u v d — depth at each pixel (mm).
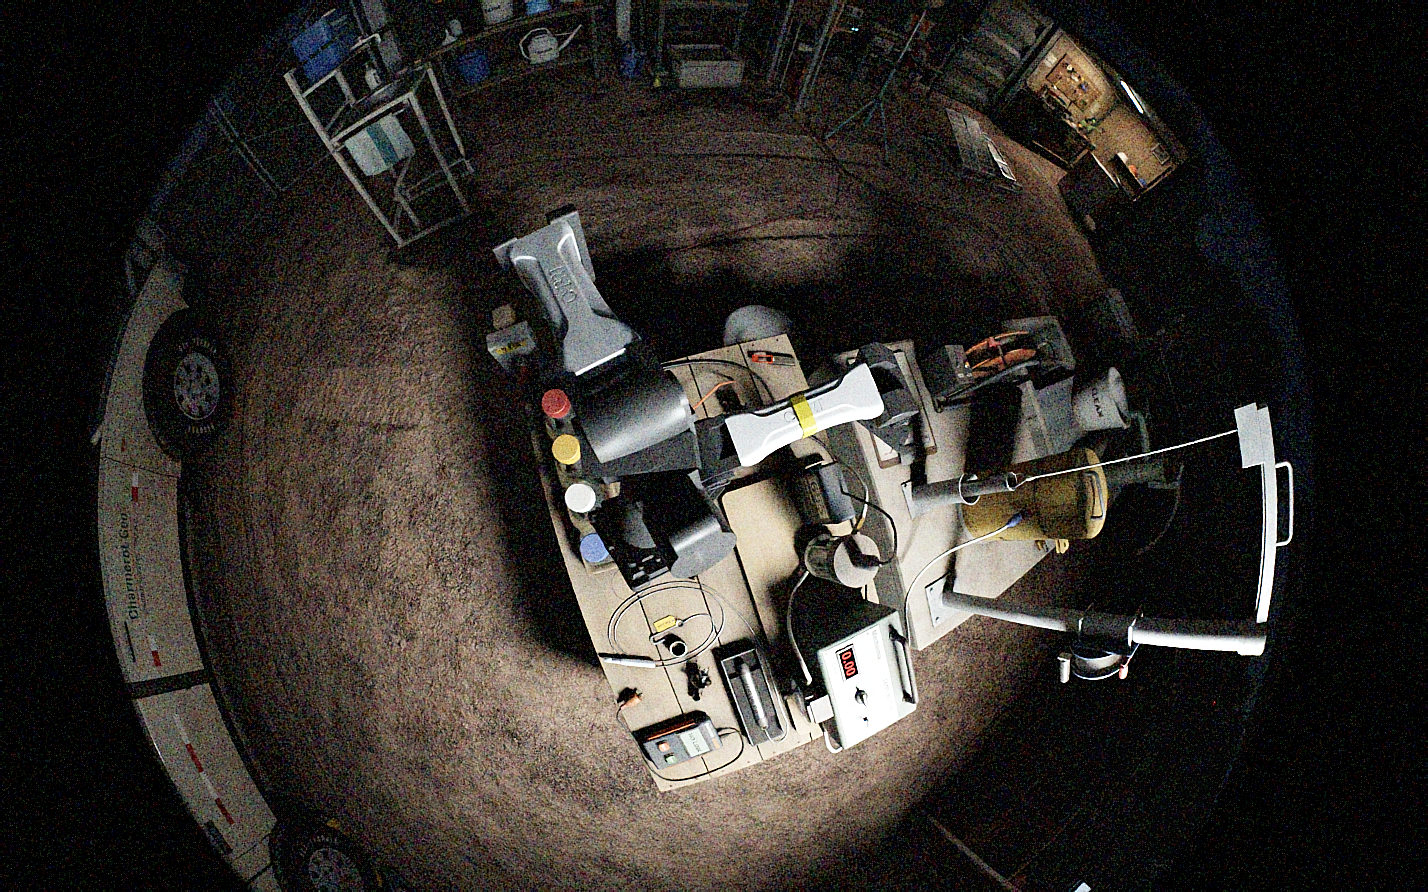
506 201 1459
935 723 1295
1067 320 1838
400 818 915
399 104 672
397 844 856
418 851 876
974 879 1101
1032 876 494
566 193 1495
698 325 1443
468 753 1076
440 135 1519
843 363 987
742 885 1070
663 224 1509
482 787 1051
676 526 251
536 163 1516
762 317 1249
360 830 812
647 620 694
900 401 380
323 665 1019
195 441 717
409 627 1136
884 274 1605
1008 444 1027
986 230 1840
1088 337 1867
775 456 768
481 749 1089
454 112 1571
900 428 800
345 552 1136
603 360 252
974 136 1687
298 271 1269
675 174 1574
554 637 1211
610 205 1503
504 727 1123
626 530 354
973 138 1693
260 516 1060
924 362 976
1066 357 1273
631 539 359
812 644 598
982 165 1798
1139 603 1545
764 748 671
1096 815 1233
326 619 1066
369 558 1153
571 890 974
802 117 1805
